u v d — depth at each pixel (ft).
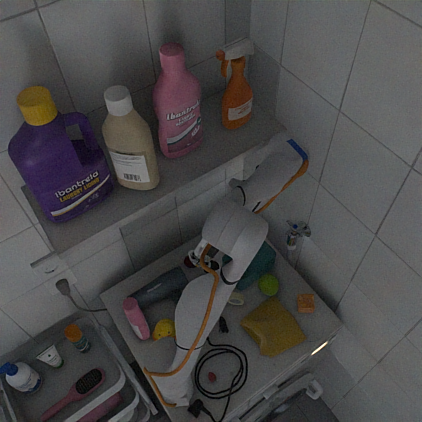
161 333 4.167
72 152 2.634
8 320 4.291
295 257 4.955
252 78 3.877
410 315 3.609
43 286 4.251
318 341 4.363
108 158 3.378
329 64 2.971
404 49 2.415
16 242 3.617
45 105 2.375
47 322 4.731
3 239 3.506
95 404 4.509
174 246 5.255
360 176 3.275
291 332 4.387
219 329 4.429
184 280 4.536
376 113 2.826
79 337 4.565
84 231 2.991
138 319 4.011
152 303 4.636
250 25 3.514
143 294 4.483
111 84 3.104
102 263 4.585
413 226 3.053
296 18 3.023
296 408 6.585
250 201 2.854
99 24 2.740
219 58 2.949
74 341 4.559
